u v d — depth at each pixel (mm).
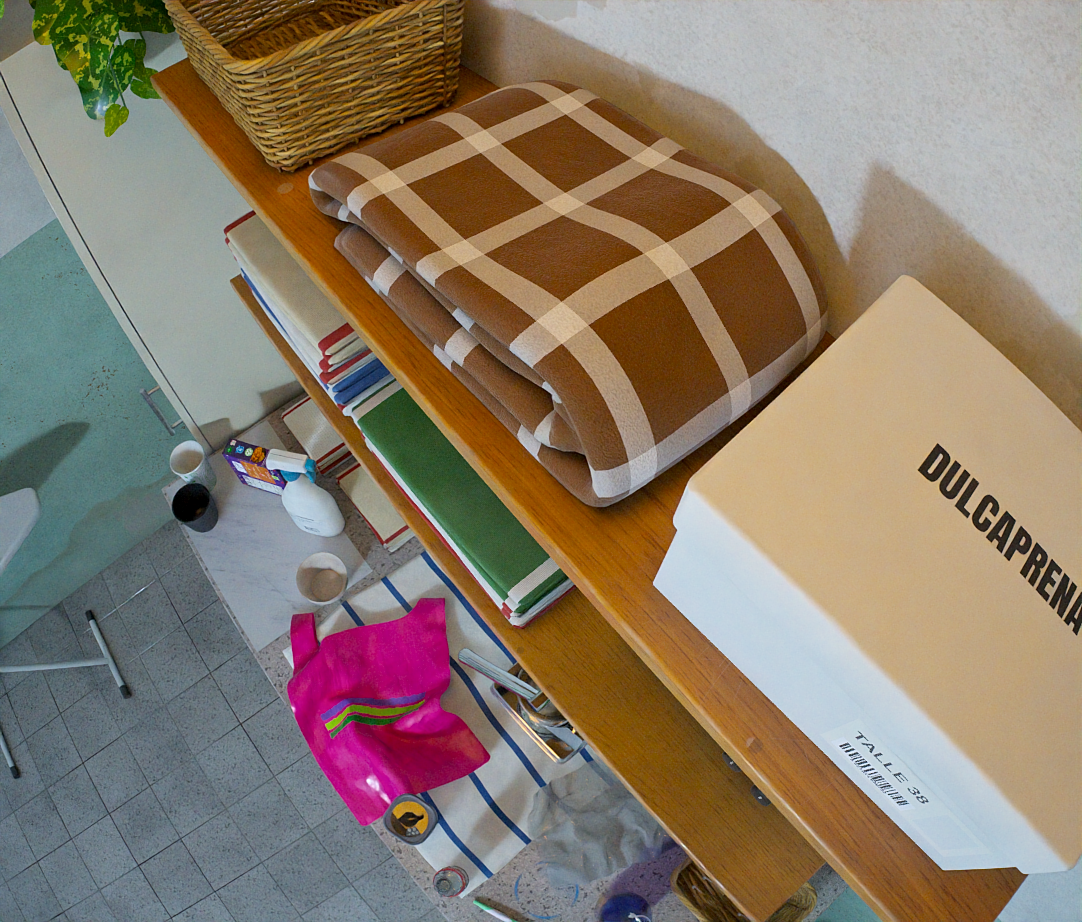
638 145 466
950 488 294
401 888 1837
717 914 1048
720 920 1047
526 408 414
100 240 955
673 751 707
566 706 732
